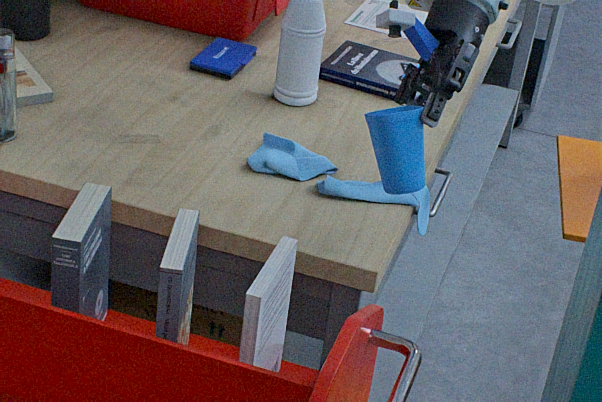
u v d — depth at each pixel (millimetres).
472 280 3137
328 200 1652
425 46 1493
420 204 1686
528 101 3805
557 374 724
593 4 4892
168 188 1632
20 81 1808
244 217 1593
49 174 1629
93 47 1972
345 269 1533
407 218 1657
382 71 1966
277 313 1406
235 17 2016
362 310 1345
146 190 1622
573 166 2120
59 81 1858
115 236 1658
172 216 1578
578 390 474
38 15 1947
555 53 4433
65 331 1337
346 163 1743
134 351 1320
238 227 1571
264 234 1564
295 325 1669
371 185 1676
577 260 3273
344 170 1726
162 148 1721
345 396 1307
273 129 1805
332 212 1627
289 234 1570
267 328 1375
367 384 1468
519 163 3696
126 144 1719
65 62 1915
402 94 1543
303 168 1700
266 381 1283
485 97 3595
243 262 1612
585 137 3892
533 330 2983
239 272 1622
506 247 3288
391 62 1999
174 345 1301
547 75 4262
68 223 1384
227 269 1626
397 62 2002
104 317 1550
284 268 1379
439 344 2893
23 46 1946
